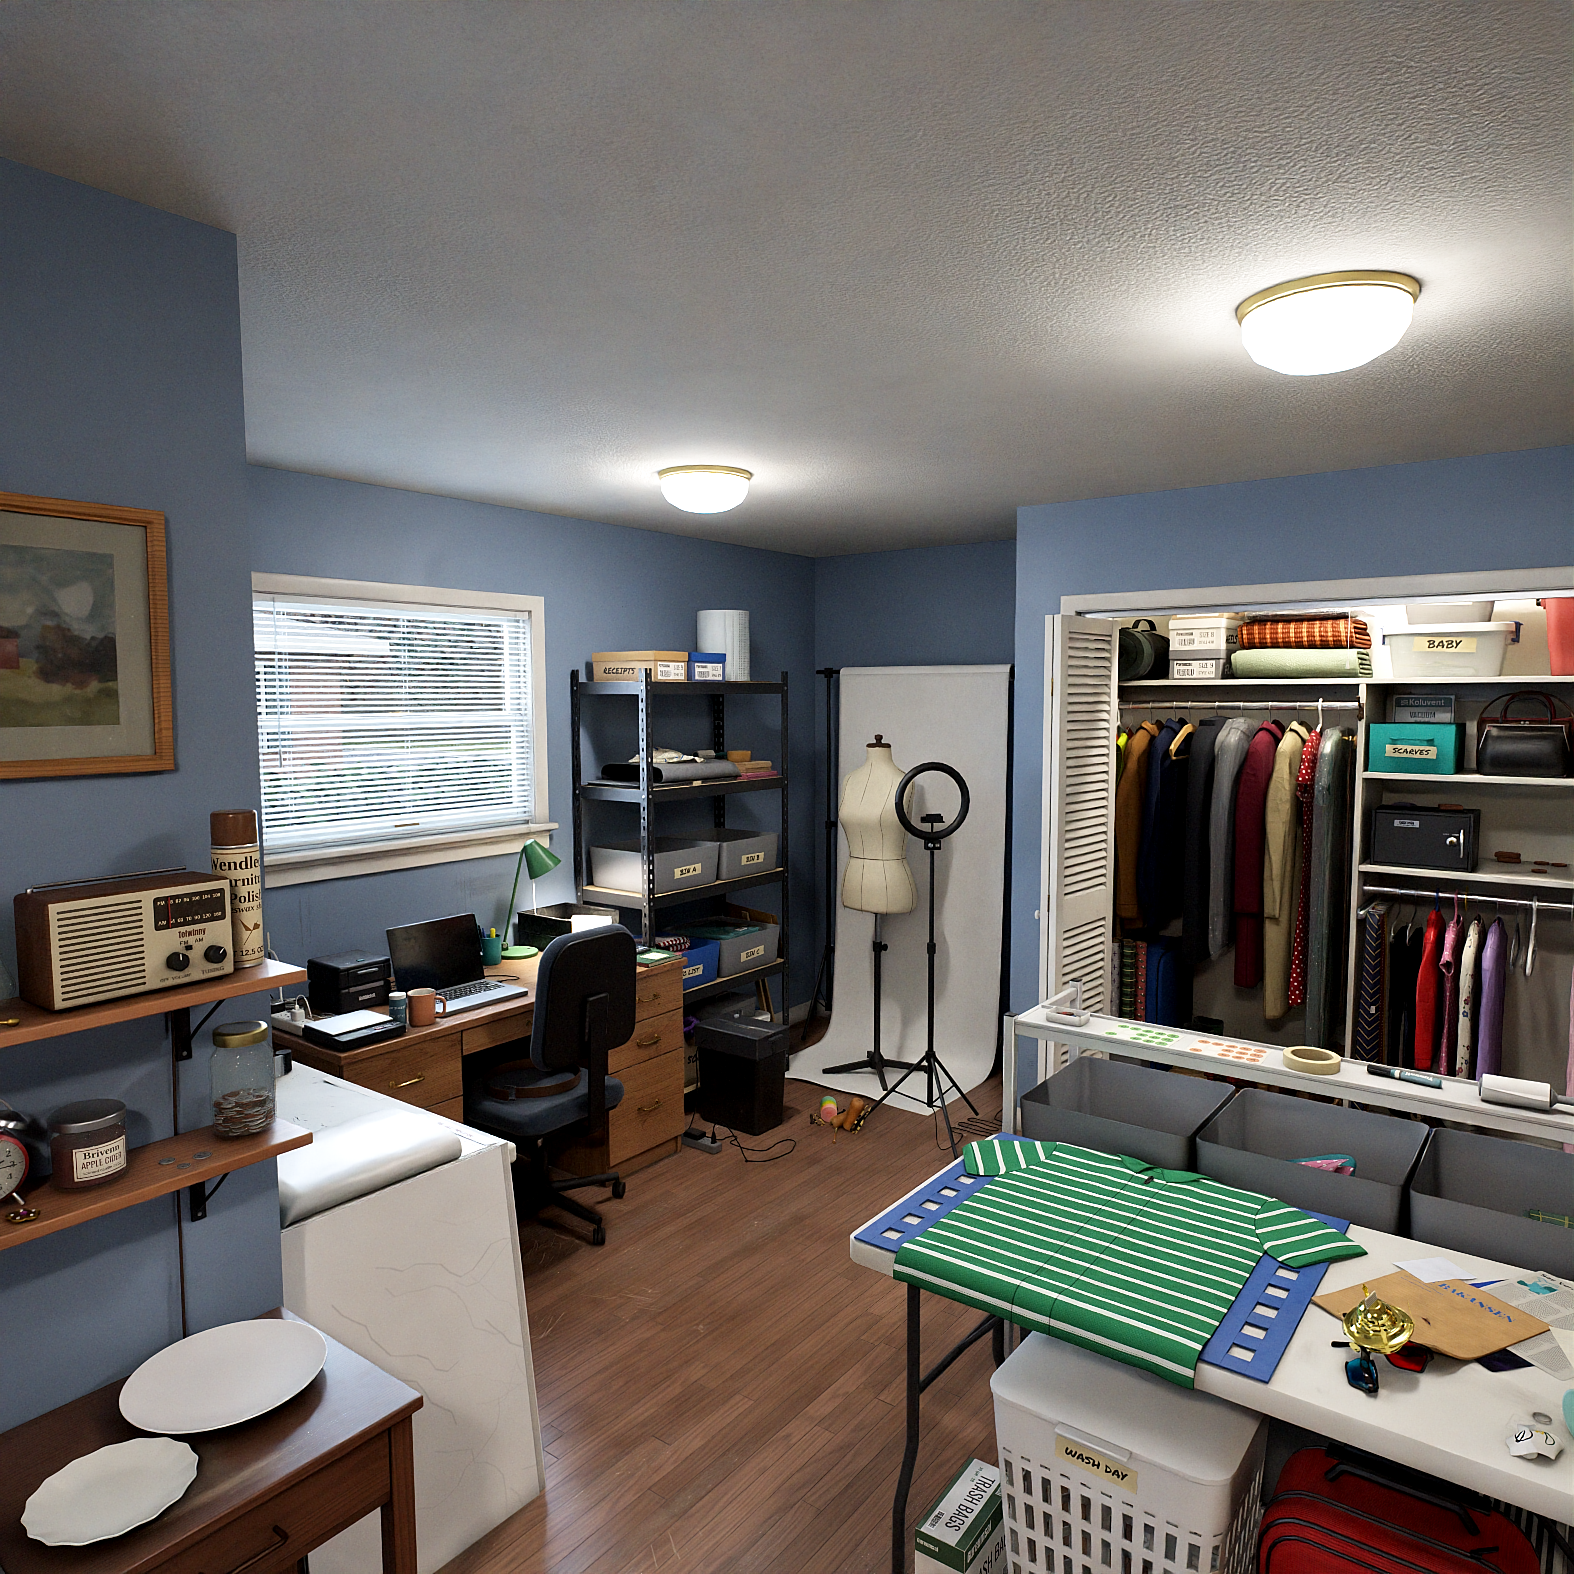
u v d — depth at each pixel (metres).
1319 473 3.582
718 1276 3.286
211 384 1.687
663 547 4.867
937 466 3.465
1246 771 3.984
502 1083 3.613
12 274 1.475
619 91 1.305
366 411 2.773
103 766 1.572
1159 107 1.344
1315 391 2.615
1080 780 3.920
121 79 1.277
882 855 4.815
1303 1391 1.566
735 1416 2.649
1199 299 2.001
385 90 1.301
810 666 5.789
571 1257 3.400
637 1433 2.589
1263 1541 1.631
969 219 1.660
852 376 2.479
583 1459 2.502
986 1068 4.991
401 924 3.904
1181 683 4.327
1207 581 3.816
